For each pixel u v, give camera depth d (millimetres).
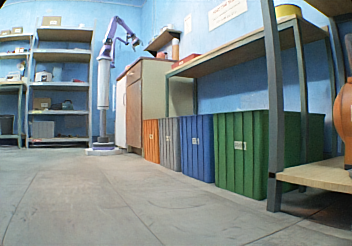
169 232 582
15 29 2782
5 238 410
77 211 701
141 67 2086
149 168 1552
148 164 1719
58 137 3100
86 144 3559
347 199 695
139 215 702
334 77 995
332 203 692
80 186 1024
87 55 3176
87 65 3553
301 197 811
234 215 691
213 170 1132
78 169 1452
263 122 810
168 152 1523
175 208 772
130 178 1238
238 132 912
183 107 2251
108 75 2354
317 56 1102
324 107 1086
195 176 1222
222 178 1009
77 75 3494
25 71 3108
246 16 1598
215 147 1051
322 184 530
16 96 3054
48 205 724
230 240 524
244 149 883
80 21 3477
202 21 2147
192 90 2294
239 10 1655
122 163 1754
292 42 1167
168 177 1273
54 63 3321
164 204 815
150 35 3481
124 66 3833
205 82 2128
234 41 1243
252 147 839
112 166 1610
